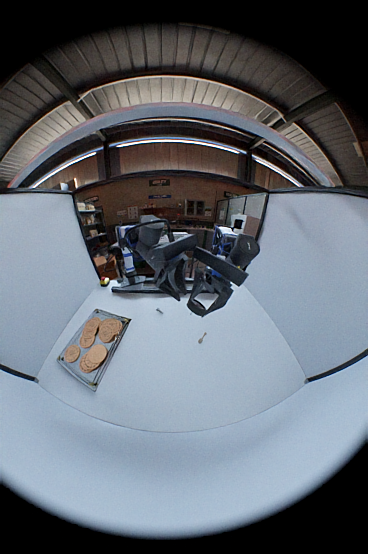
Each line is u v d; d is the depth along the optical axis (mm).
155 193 3014
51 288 404
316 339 160
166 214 3358
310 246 220
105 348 389
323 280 168
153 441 99
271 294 490
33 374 187
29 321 256
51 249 392
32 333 258
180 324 528
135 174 411
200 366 340
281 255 405
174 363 361
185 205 3126
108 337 434
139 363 361
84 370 291
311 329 198
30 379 156
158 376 317
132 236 273
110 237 3982
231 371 298
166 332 491
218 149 1891
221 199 3021
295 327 289
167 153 2163
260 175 2181
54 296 422
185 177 2639
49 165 1617
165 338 463
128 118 80
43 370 235
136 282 782
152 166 2467
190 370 331
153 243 235
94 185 425
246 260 180
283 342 325
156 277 263
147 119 1128
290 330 316
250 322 482
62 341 392
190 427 153
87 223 2147
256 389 207
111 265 2046
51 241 384
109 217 3462
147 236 213
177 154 2186
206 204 3201
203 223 3669
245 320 500
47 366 259
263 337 387
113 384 277
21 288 236
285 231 349
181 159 2292
